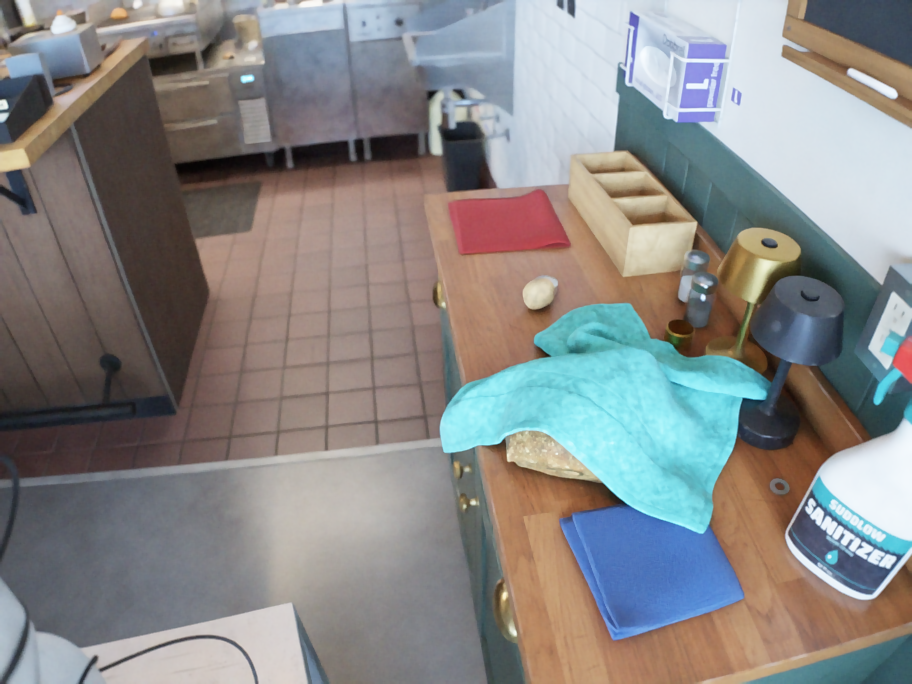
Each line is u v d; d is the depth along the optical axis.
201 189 3.463
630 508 0.693
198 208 3.279
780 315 0.663
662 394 0.748
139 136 1.948
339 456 1.953
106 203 1.670
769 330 0.677
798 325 0.649
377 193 3.333
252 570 1.642
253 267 2.809
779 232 0.775
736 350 0.854
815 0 0.672
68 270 1.695
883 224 0.641
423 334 2.409
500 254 1.128
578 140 1.705
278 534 1.733
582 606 0.616
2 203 1.536
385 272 2.743
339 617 1.538
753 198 0.888
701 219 1.077
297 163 3.686
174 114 3.265
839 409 0.730
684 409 0.778
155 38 3.019
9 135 1.247
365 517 1.778
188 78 3.159
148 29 2.964
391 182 3.432
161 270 2.089
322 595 1.586
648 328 0.958
